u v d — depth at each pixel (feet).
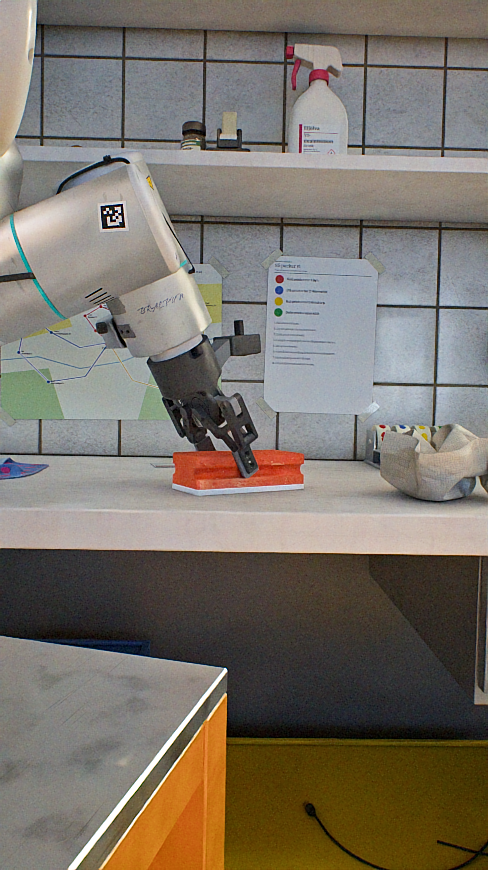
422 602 2.761
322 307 3.913
